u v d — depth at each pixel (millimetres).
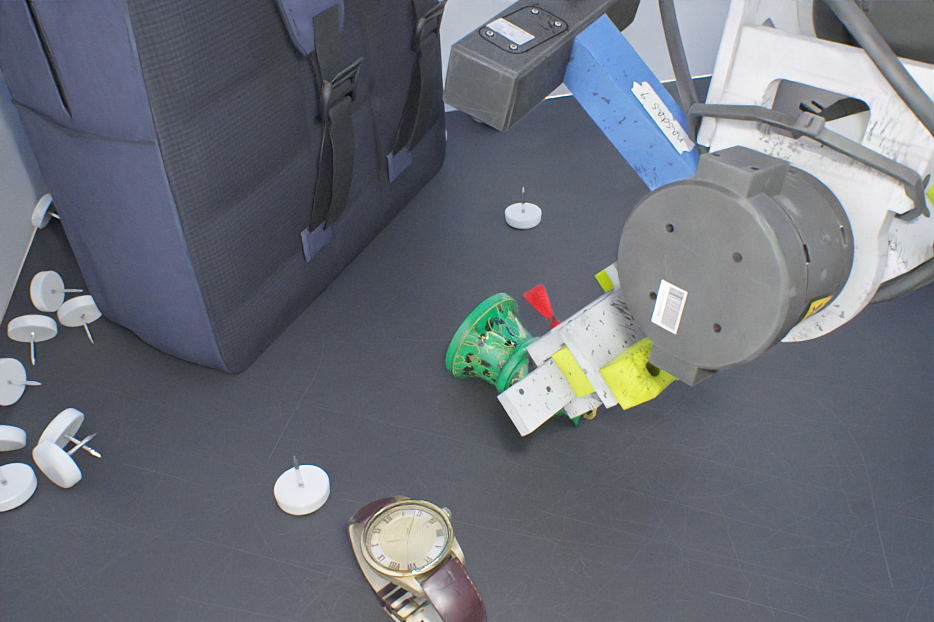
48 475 460
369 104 598
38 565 421
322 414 500
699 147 312
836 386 498
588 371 356
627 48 346
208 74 437
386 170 646
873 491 434
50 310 591
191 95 428
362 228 626
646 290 277
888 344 527
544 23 326
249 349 530
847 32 291
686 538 415
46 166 494
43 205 678
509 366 471
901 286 279
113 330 577
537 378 362
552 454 465
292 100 510
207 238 468
